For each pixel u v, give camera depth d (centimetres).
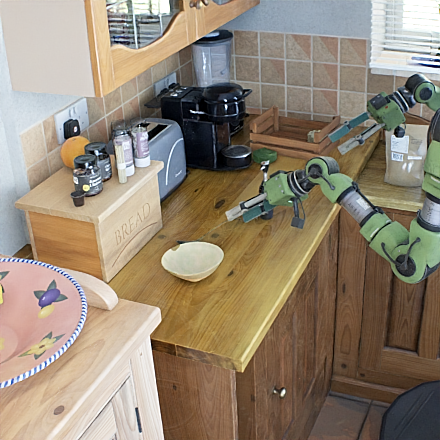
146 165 186.7
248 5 233.1
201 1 193.6
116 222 174.0
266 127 247.1
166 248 187.6
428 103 188.5
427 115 243.4
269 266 177.4
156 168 186.1
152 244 189.8
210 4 206.2
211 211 204.3
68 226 170.9
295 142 230.8
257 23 253.9
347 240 228.1
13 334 130.1
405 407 213.0
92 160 170.1
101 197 172.4
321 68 251.6
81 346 131.7
